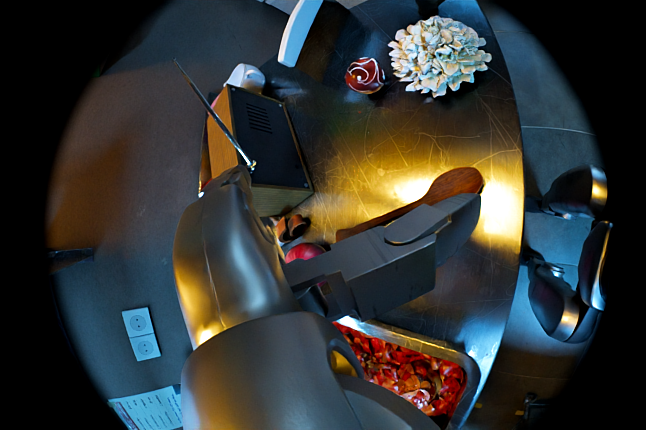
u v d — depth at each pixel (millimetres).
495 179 171
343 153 290
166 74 430
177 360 531
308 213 343
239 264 61
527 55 536
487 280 181
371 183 265
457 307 202
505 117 154
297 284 73
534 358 645
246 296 54
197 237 67
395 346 229
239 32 564
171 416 473
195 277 58
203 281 57
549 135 585
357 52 257
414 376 189
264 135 299
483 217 182
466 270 196
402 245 74
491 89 157
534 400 542
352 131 277
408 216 84
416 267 72
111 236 394
